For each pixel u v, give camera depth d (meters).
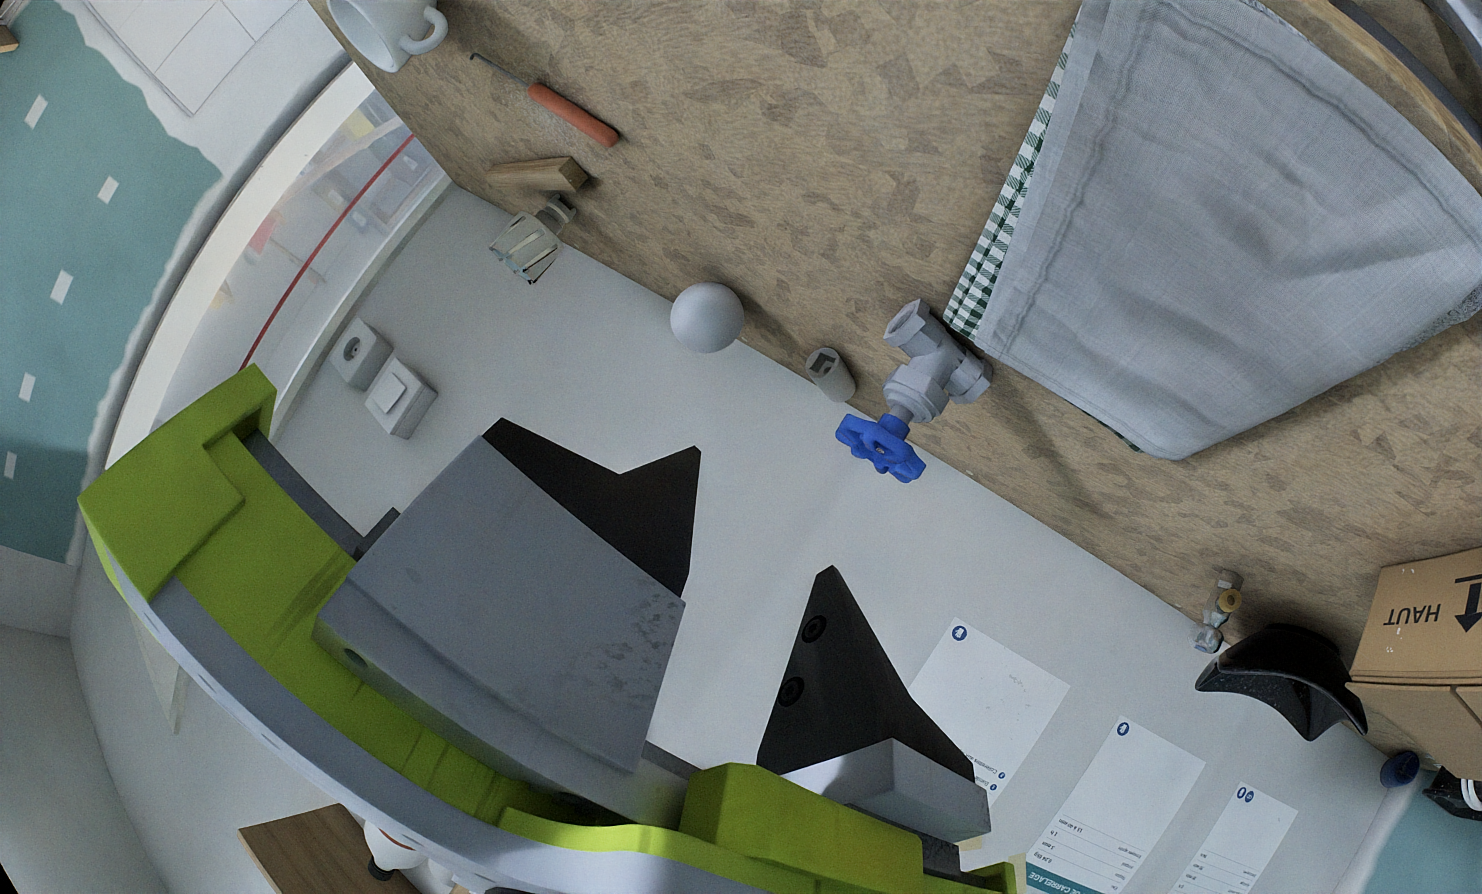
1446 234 0.064
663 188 0.368
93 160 0.399
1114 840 0.417
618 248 0.553
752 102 0.232
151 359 0.815
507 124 0.407
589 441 0.594
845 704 0.106
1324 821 0.361
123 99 0.402
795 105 0.219
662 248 0.479
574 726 0.051
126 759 0.480
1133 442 0.264
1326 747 0.397
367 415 0.638
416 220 0.721
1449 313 0.077
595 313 0.641
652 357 0.616
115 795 0.425
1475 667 0.086
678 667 0.518
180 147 0.659
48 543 0.508
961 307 0.270
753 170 0.286
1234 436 0.217
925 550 0.530
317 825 0.408
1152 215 0.145
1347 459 0.165
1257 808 0.394
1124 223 0.156
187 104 0.605
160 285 0.788
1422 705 0.121
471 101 0.398
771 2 0.168
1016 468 0.437
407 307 0.683
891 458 0.283
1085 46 0.111
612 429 0.596
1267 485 0.224
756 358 0.604
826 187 0.264
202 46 0.544
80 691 0.528
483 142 0.482
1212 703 0.447
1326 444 0.170
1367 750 0.377
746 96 0.230
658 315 0.631
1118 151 0.133
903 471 0.294
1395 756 0.318
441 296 0.680
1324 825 0.359
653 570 0.078
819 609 0.139
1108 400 0.250
